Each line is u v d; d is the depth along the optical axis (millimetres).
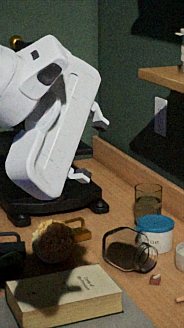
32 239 1539
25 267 1527
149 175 1956
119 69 2149
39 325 1255
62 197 1817
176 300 1354
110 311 1311
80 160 2372
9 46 2170
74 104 832
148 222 1611
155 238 1578
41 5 2174
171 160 1878
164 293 1402
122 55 2113
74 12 2229
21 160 772
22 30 2172
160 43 1853
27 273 1497
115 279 1466
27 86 741
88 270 1397
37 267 1527
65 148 816
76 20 2240
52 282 1345
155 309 1337
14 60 741
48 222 1533
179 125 1807
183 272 1498
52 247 1495
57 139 808
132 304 1351
